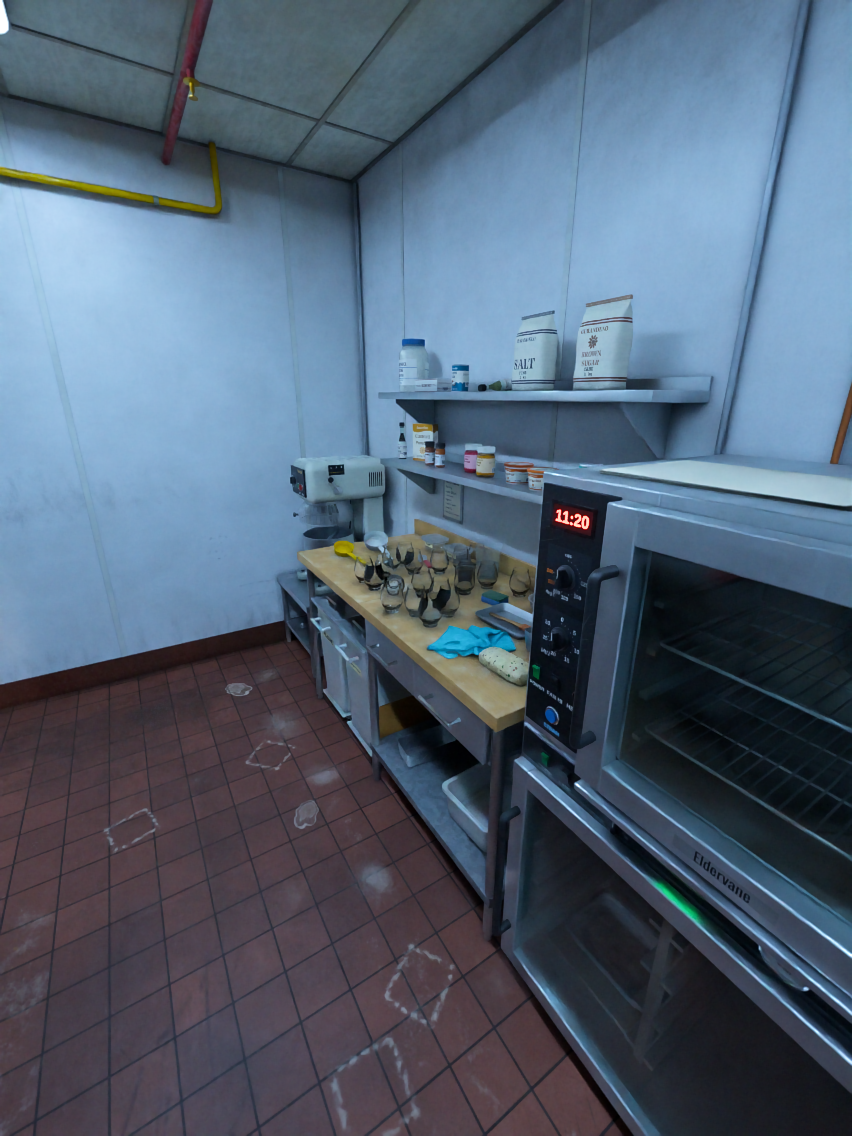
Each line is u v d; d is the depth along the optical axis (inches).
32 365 94.39
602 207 62.41
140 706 108.78
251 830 77.95
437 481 106.72
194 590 122.31
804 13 42.30
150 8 64.20
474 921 64.66
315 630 106.09
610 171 60.67
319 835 77.15
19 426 95.86
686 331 56.20
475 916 65.29
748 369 51.47
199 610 124.34
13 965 59.26
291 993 56.71
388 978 58.25
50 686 111.13
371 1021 54.22
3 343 91.37
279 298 114.21
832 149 42.90
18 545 100.97
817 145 43.71
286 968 59.18
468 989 57.23
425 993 56.81
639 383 61.60
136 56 73.32
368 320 120.80
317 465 111.53
